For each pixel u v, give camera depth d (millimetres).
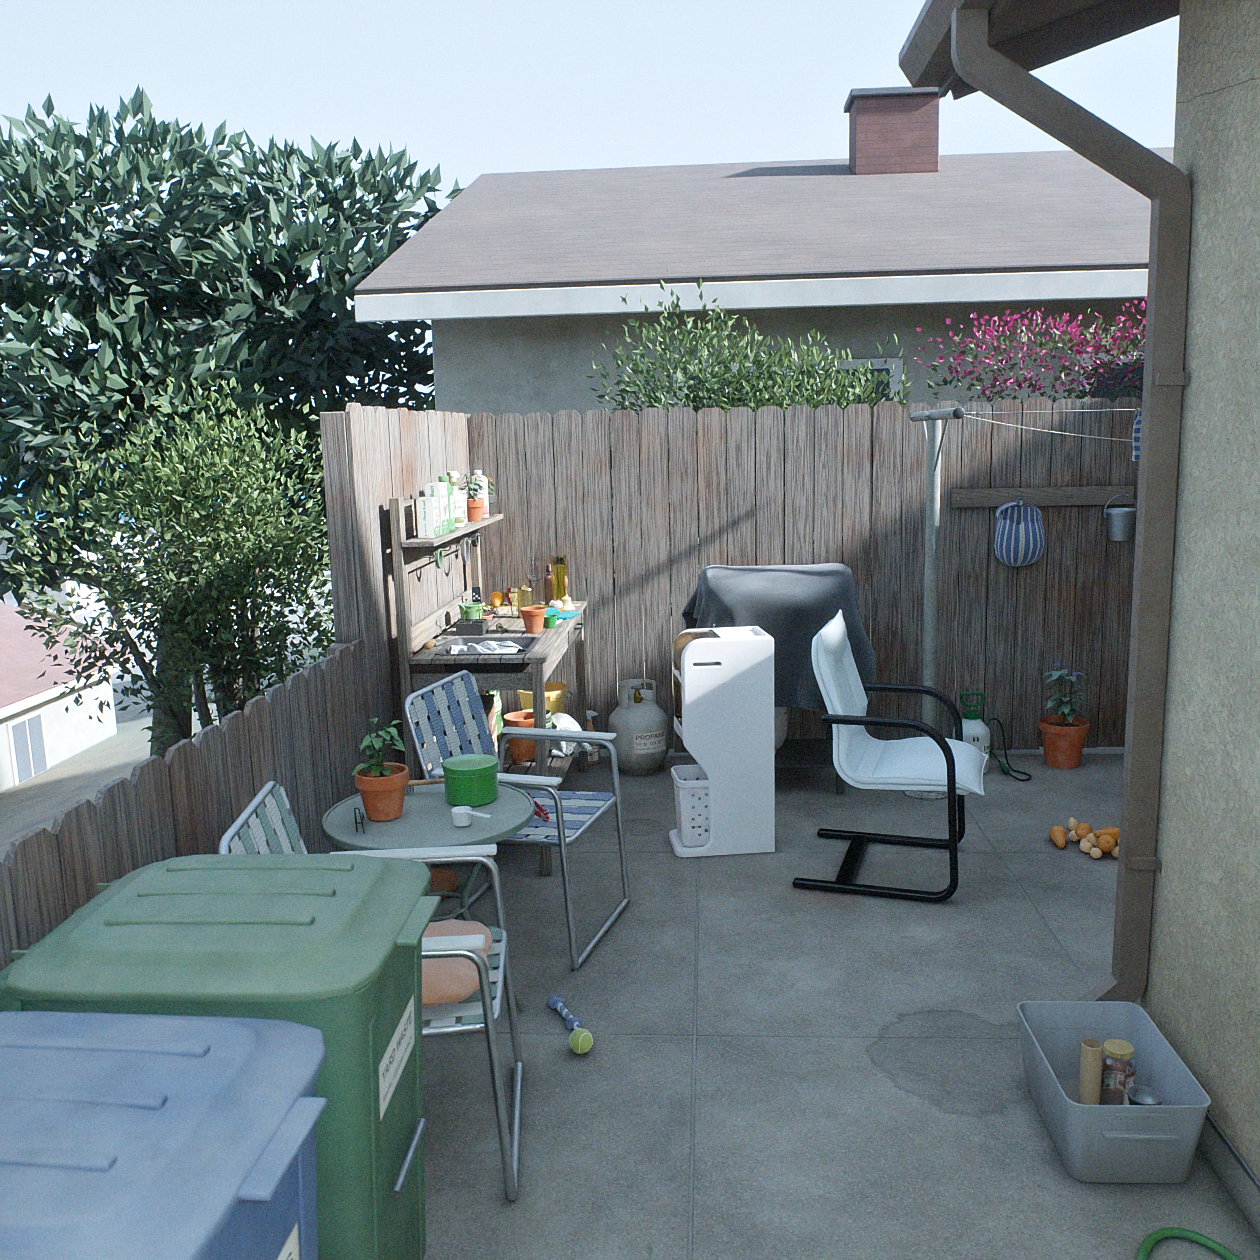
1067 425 5351
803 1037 3060
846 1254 2237
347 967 1652
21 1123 1223
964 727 5337
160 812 2409
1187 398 2558
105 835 2184
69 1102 1261
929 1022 3115
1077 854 4307
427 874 2024
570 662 5726
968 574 5509
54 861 2011
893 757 4051
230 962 1654
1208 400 2449
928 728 3803
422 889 1961
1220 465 2397
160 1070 1328
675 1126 2674
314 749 3353
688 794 4367
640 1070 2917
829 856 4360
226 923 1737
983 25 2473
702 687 4277
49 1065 1339
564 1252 2264
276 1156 1232
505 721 4673
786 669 4941
